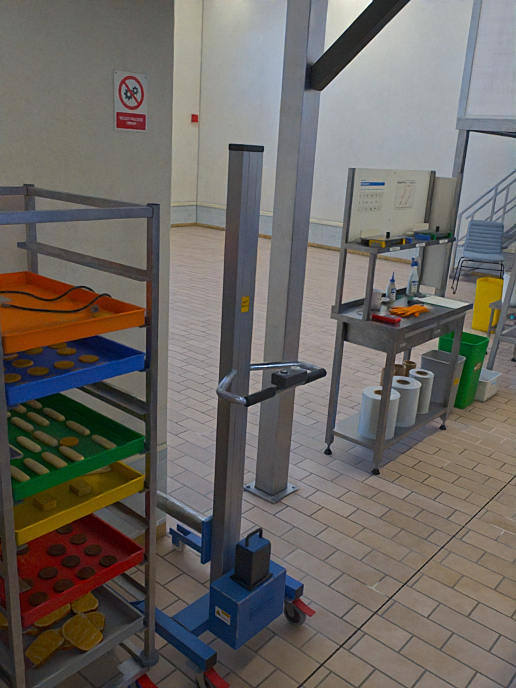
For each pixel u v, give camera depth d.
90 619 1.961
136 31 2.194
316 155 11.697
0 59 1.867
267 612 2.241
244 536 2.998
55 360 1.728
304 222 2.965
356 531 3.094
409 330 3.439
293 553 2.895
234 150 1.827
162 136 2.392
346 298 8.024
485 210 9.861
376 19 2.486
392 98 10.506
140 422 2.672
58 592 1.752
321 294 8.156
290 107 2.791
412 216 4.011
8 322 1.614
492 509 3.367
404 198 3.874
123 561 1.837
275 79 11.965
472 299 8.442
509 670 2.302
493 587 2.749
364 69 10.733
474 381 4.701
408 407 4.067
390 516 3.242
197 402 4.511
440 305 3.918
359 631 2.446
